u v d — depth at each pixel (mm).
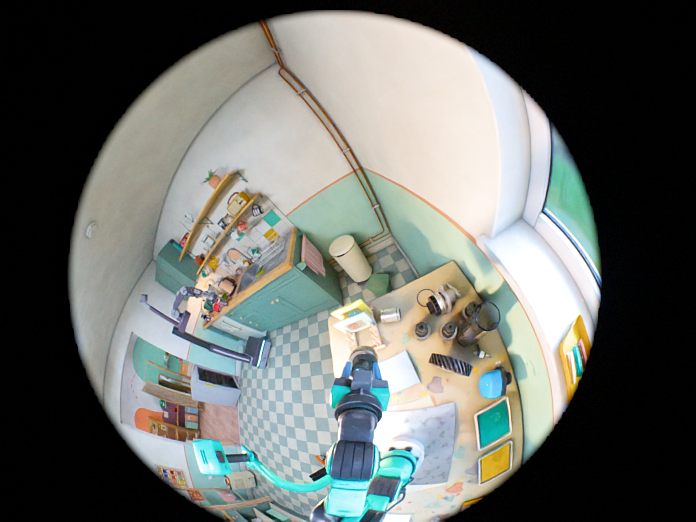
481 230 250
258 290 1342
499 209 162
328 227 1592
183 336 1039
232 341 2283
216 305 1541
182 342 1391
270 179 1105
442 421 218
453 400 246
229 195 1108
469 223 290
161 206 826
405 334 459
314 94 543
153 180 432
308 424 1082
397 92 158
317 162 1064
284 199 1281
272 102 566
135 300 819
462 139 137
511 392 126
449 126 138
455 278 447
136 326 723
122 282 502
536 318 93
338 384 169
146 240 840
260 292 1380
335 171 1146
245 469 699
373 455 57
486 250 233
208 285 1867
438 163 268
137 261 777
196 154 674
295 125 777
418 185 464
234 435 1260
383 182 868
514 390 121
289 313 1738
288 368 1649
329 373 1362
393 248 1806
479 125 75
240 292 1426
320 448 845
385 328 513
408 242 1155
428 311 454
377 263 1823
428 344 396
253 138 779
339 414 125
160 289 1320
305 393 1339
